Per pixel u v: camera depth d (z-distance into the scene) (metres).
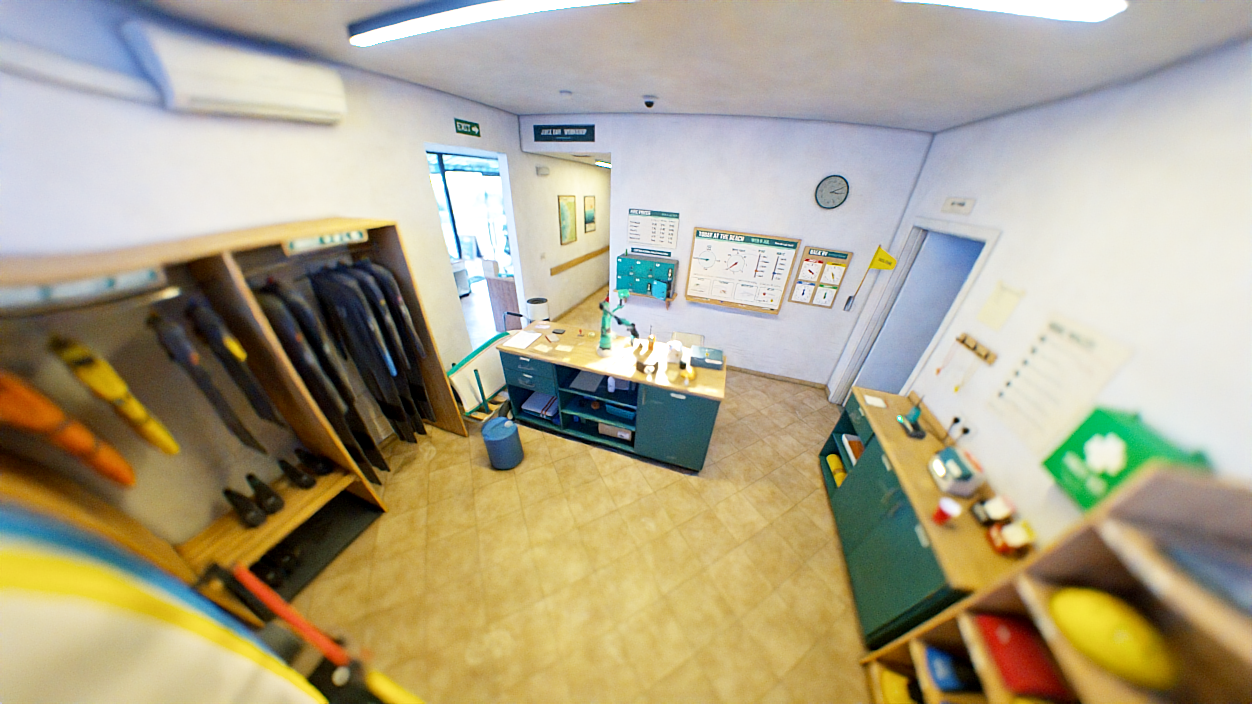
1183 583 0.493
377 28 1.161
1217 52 0.743
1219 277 0.680
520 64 1.769
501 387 2.935
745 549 1.983
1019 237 1.436
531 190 3.748
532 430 2.843
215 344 1.203
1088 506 0.852
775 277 3.281
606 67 1.782
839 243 2.947
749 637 1.546
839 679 1.374
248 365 1.531
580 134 3.142
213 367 1.383
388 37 1.345
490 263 4.006
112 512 0.969
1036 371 1.245
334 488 1.675
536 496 2.241
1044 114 1.310
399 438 2.360
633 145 3.059
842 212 2.809
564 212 4.597
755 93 2.035
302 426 1.697
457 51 1.563
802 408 3.400
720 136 2.802
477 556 1.827
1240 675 0.557
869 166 2.565
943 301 2.631
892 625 1.309
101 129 0.890
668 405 2.176
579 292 5.718
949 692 0.976
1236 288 0.651
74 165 0.858
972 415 1.575
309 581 1.547
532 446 2.670
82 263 0.766
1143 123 0.883
